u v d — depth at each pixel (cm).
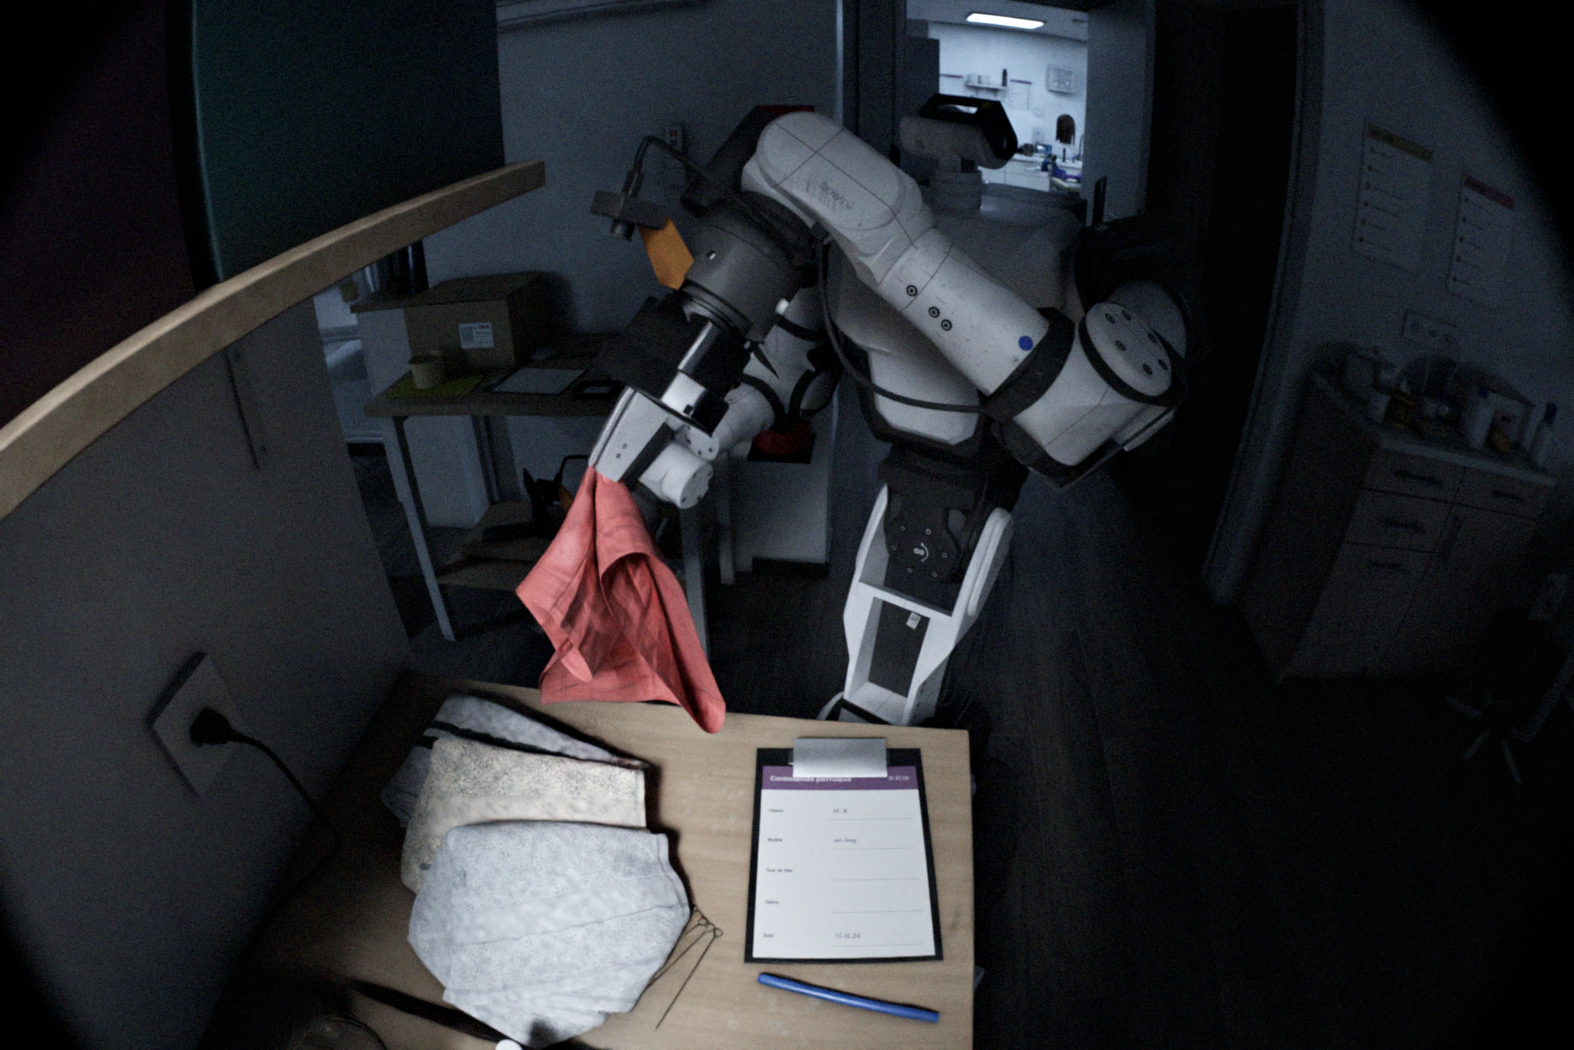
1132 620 229.9
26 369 15.7
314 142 29.4
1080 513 282.1
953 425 82.8
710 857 66.2
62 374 17.6
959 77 611.6
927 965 56.5
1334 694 195.1
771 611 237.7
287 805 62.7
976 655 219.6
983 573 96.0
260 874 57.2
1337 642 185.9
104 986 33.9
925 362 80.0
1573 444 165.4
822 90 167.0
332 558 71.0
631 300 206.5
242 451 55.8
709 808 70.9
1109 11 251.4
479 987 50.2
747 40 161.2
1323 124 142.2
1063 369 48.8
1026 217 72.3
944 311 50.1
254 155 25.6
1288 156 300.2
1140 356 48.0
